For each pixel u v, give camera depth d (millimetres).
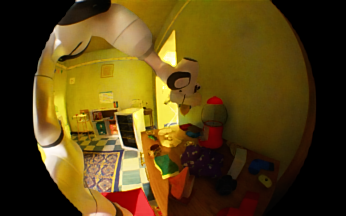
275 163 107
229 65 391
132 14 103
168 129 641
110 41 128
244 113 343
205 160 241
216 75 495
